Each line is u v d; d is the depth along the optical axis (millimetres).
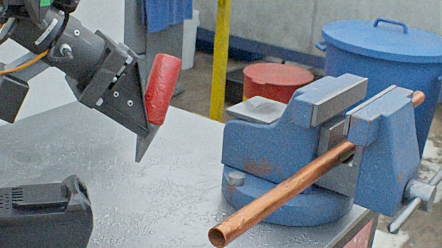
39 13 602
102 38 709
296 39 3950
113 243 731
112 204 817
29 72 666
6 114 652
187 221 792
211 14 4281
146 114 726
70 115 1095
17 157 924
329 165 743
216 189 878
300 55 3966
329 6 3747
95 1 1134
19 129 1022
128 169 916
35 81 1070
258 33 4103
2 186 836
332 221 812
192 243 745
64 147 970
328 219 808
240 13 4141
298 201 798
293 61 4010
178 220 792
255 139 835
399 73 2285
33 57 664
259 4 4037
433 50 2288
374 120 703
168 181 890
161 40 3360
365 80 837
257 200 637
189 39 4019
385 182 740
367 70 2319
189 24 3968
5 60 1003
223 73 3133
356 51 2296
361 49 2279
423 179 2794
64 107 1129
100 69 660
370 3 3583
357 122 704
